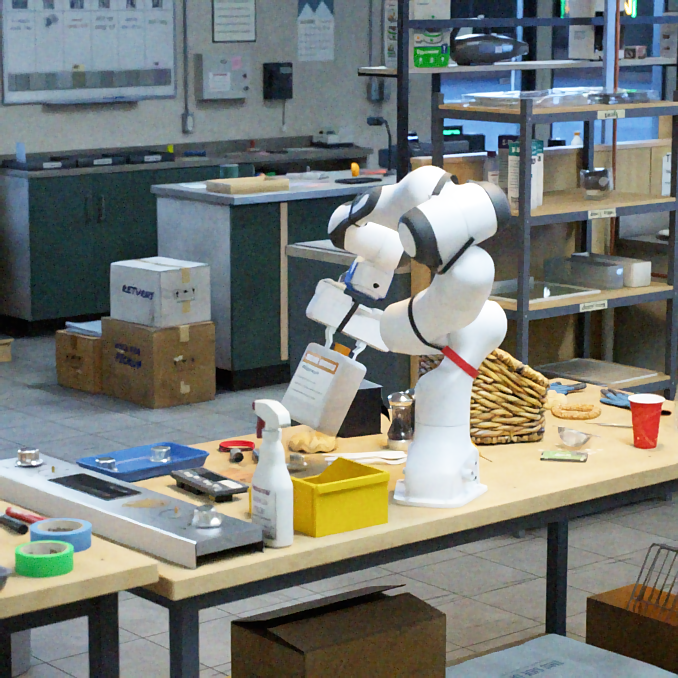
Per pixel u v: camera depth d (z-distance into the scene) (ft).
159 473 13.324
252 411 28.548
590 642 17.030
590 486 13.198
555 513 13.277
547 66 23.921
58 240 34.350
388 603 14.558
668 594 17.108
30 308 34.246
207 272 29.130
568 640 16.257
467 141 33.055
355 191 30.704
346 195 30.794
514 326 23.691
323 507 11.866
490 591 20.062
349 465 12.439
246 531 11.439
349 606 14.706
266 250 29.910
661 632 16.376
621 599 17.295
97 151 35.875
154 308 28.669
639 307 24.515
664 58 25.642
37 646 18.394
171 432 27.207
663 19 25.050
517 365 14.161
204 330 29.051
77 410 28.618
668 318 23.225
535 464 13.687
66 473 12.764
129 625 18.997
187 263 29.288
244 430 27.328
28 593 10.407
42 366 31.927
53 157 35.075
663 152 25.007
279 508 11.590
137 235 35.413
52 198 34.155
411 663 14.313
